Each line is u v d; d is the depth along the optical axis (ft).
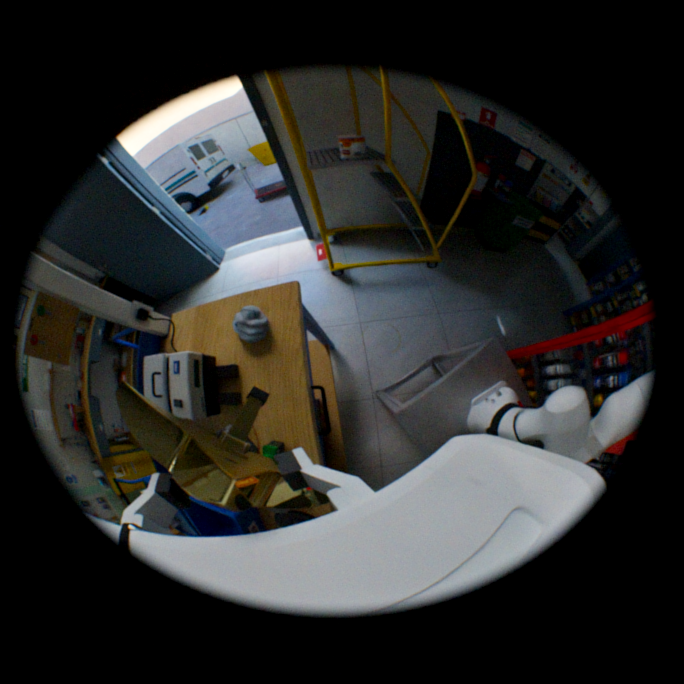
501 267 4.130
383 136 1.495
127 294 4.586
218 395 1.189
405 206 3.007
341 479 0.165
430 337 3.924
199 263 4.628
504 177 1.540
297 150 1.086
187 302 5.188
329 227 4.670
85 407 1.540
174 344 1.459
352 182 2.991
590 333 0.728
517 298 3.815
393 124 1.089
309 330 2.363
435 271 4.333
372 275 4.496
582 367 2.408
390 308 4.213
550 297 3.593
